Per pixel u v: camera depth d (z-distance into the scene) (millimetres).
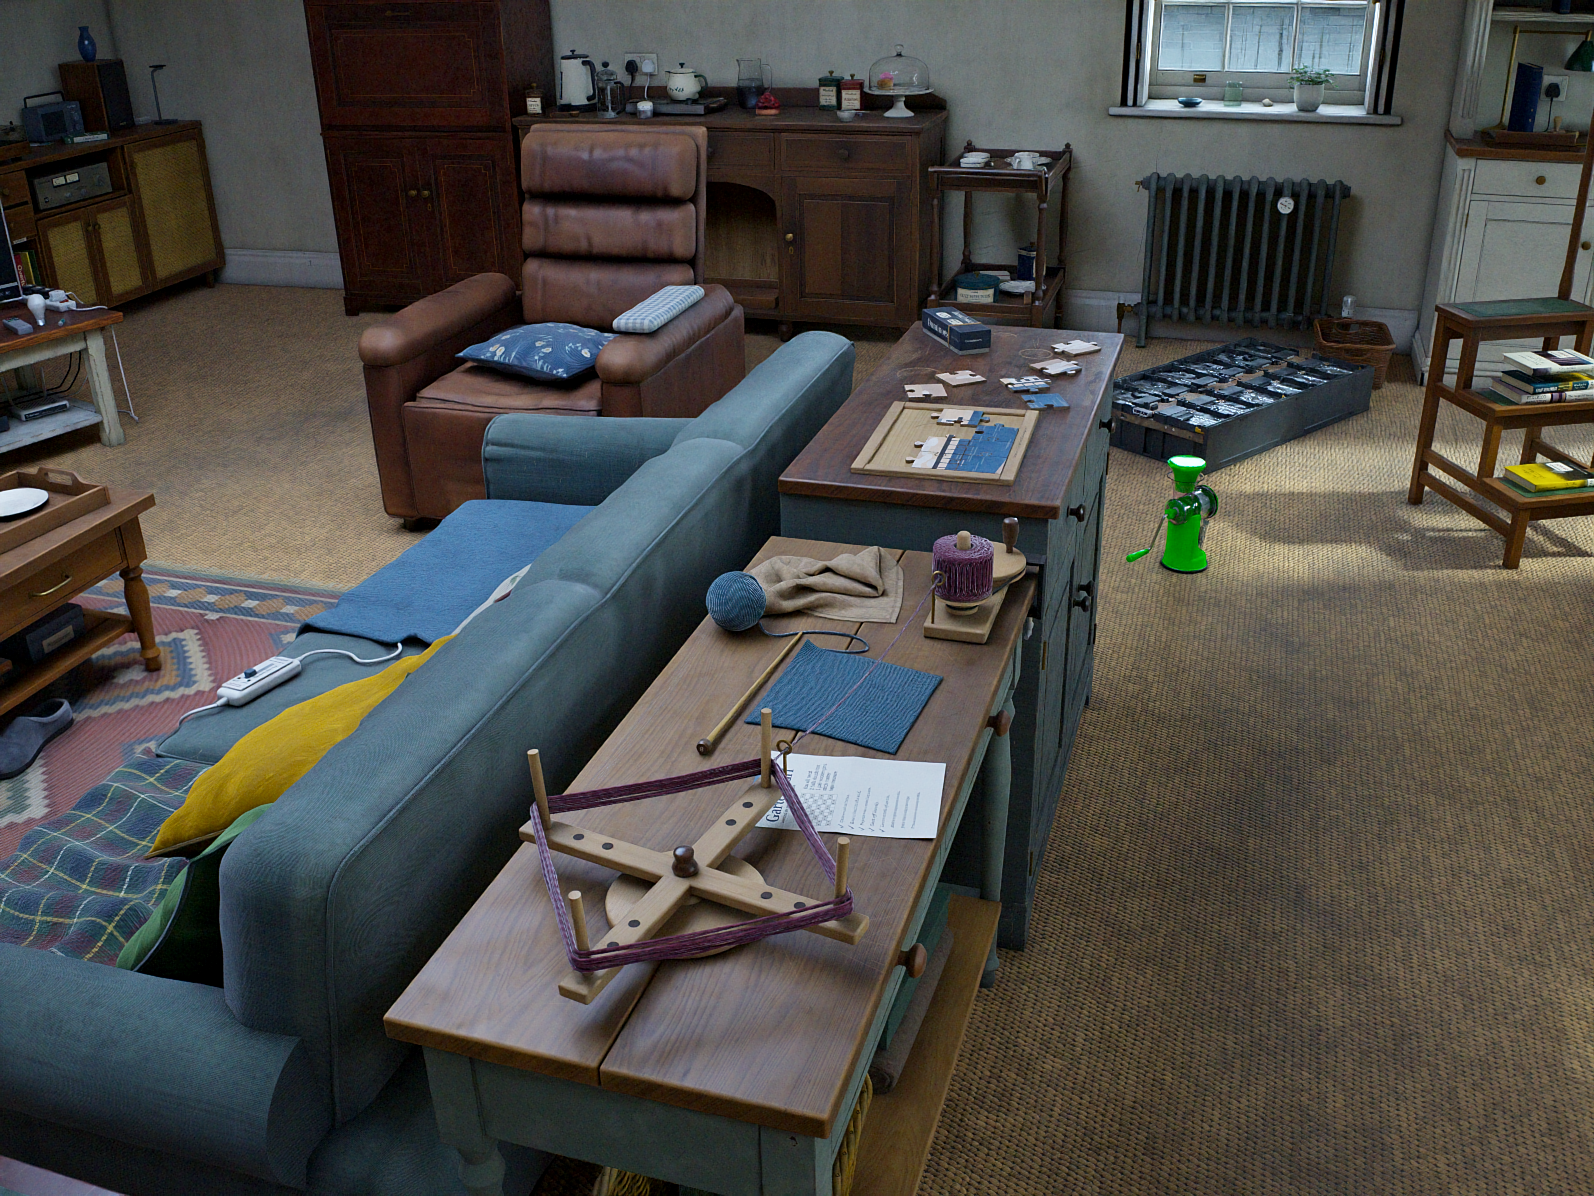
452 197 6108
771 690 1802
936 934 2131
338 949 1403
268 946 1401
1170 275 5787
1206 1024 2323
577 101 5895
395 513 4186
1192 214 5661
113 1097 1460
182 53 6725
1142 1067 2242
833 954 1356
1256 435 4606
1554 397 3823
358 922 1409
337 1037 1451
